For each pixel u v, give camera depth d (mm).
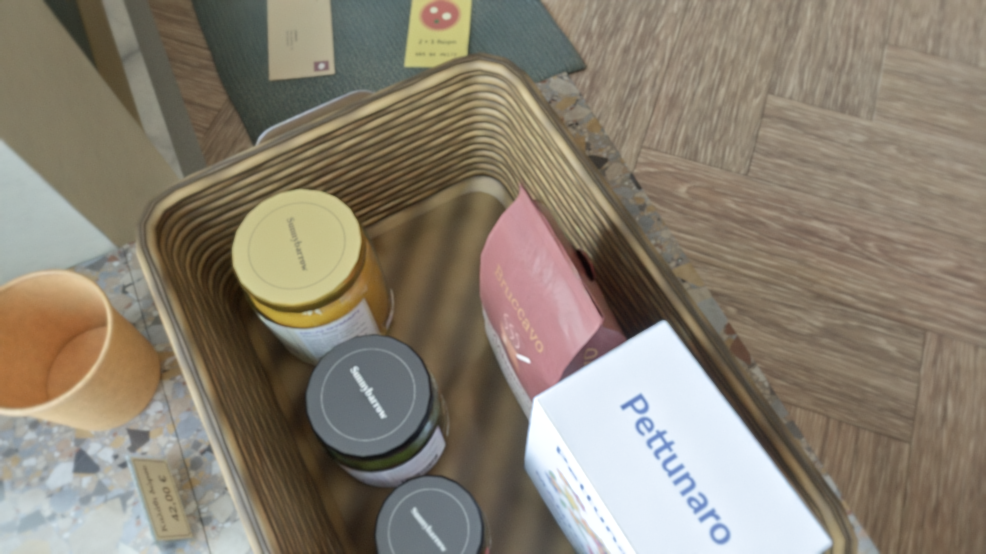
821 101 1194
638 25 1270
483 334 500
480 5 1286
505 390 484
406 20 1279
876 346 1019
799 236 1093
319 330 415
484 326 503
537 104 436
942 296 1048
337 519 451
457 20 1270
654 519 287
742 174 1141
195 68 1250
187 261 446
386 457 380
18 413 405
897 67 1220
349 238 404
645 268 396
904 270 1066
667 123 1183
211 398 366
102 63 1078
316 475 462
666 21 1272
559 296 329
